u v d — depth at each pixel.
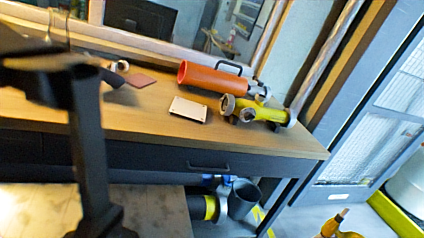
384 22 1.109
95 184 0.340
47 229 0.489
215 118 0.918
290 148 0.912
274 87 1.459
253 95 1.220
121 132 0.658
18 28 0.903
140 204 0.621
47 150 0.629
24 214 0.500
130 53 1.071
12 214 0.492
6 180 1.078
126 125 0.680
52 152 0.637
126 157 0.715
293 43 1.321
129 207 0.602
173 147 0.743
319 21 1.287
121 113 0.725
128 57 1.078
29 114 0.580
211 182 1.406
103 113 0.692
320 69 1.344
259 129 0.967
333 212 2.009
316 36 1.336
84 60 0.294
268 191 1.729
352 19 1.214
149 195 0.657
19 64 0.249
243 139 0.847
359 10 1.250
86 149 0.304
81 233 0.347
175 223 0.607
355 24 1.260
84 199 0.339
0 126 0.557
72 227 0.510
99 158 0.334
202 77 1.034
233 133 0.861
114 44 1.074
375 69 1.264
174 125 0.771
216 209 1.191
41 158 0.638
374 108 1.464
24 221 0.488
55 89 0.260
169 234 0.574
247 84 1.150
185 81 1.022
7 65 0.249
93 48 1.016
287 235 1.614
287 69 1.410
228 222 1.306
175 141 0.728
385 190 2.308
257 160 0.890
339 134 1.546
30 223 0.488
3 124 0.556
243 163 0.878
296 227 1.709
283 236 1.594
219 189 1.514
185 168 0.810
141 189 0.665
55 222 0.507
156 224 0.586
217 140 0.781
